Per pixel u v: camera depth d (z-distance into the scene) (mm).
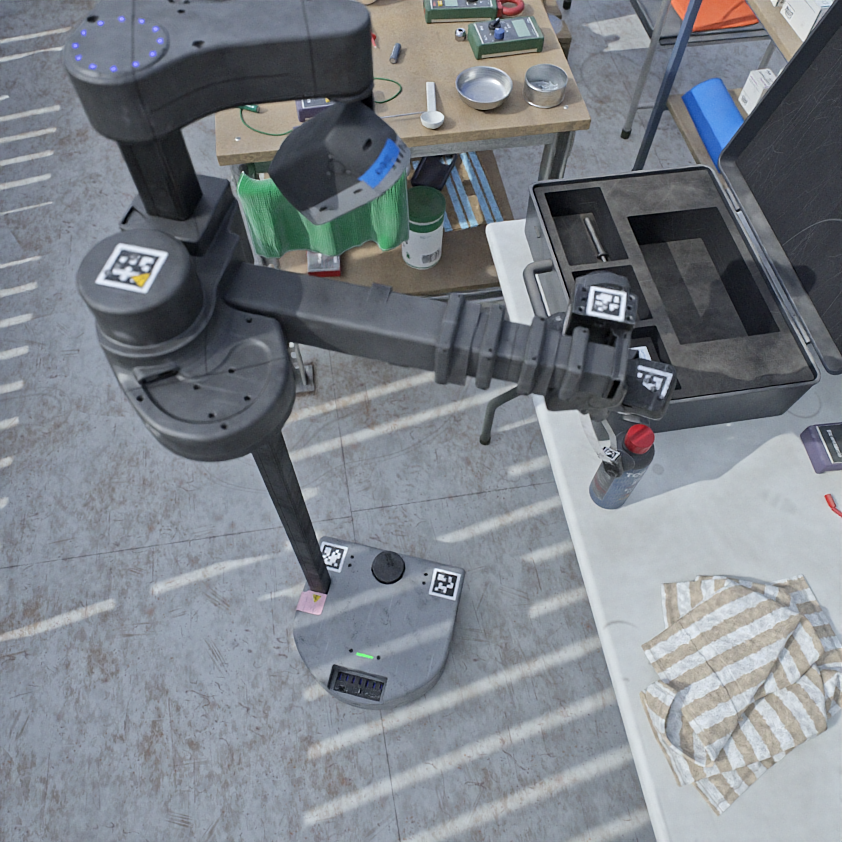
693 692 870
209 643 1651
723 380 1031
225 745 1545
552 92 1324
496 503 1837
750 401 1046
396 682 1463
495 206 1941
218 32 487
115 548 1761
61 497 1825
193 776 1515
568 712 1590
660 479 1060
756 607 917
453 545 1779
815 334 1059
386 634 1511
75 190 2369
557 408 661
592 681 1623
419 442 1921
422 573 1578
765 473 1068
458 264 1841
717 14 2294
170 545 1767
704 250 1256
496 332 580
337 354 2059
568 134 1396
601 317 588
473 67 1355
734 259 1175
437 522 1808
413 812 1488
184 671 1620
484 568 1751
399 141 584
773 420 1114
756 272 1134
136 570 1734
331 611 1533
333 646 1497
